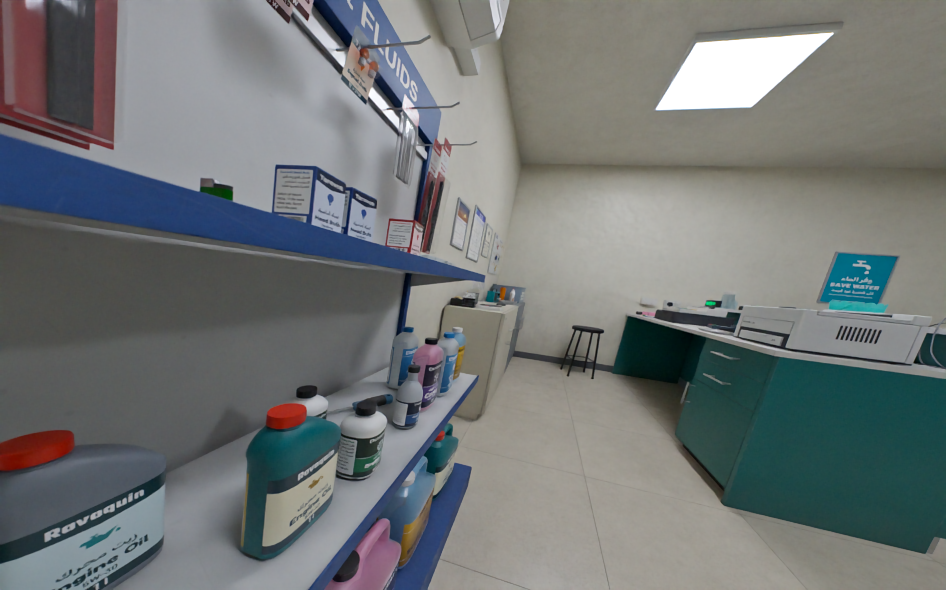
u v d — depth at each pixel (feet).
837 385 3.566
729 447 4.162
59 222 0.966
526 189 10.766
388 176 2.841
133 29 1.098
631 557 3.053
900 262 8.467
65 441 0.808
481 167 6.042
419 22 2.950
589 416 6.546
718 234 9.471
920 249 8.333
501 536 3.138
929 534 3.504
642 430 6.122
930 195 8.163
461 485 3.427
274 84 1.630
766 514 3.903
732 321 7.003
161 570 1.032
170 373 1.461
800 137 7.363
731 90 5.908
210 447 1.742
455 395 2.925
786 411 3.723
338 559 1.150
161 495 1.036
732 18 4.570
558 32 5.144
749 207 9.195
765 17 4.500
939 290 8.329
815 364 3.596
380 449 1.651
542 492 3.896
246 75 1.489
